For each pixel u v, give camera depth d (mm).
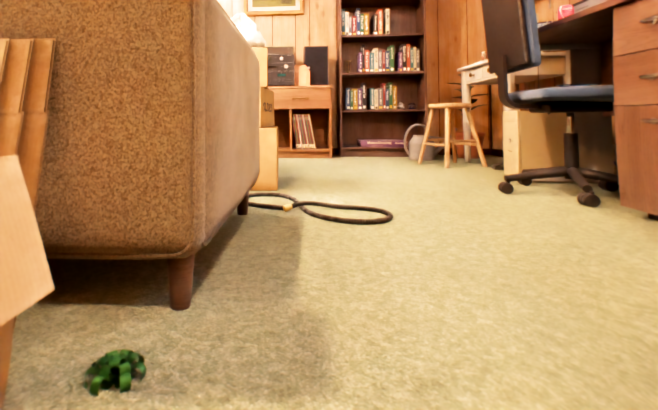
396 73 3826
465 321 701
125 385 526
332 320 707
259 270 942
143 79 718
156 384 540
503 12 1888
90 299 800
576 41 2172
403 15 4093
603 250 1099
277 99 3696
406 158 3663
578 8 2130
